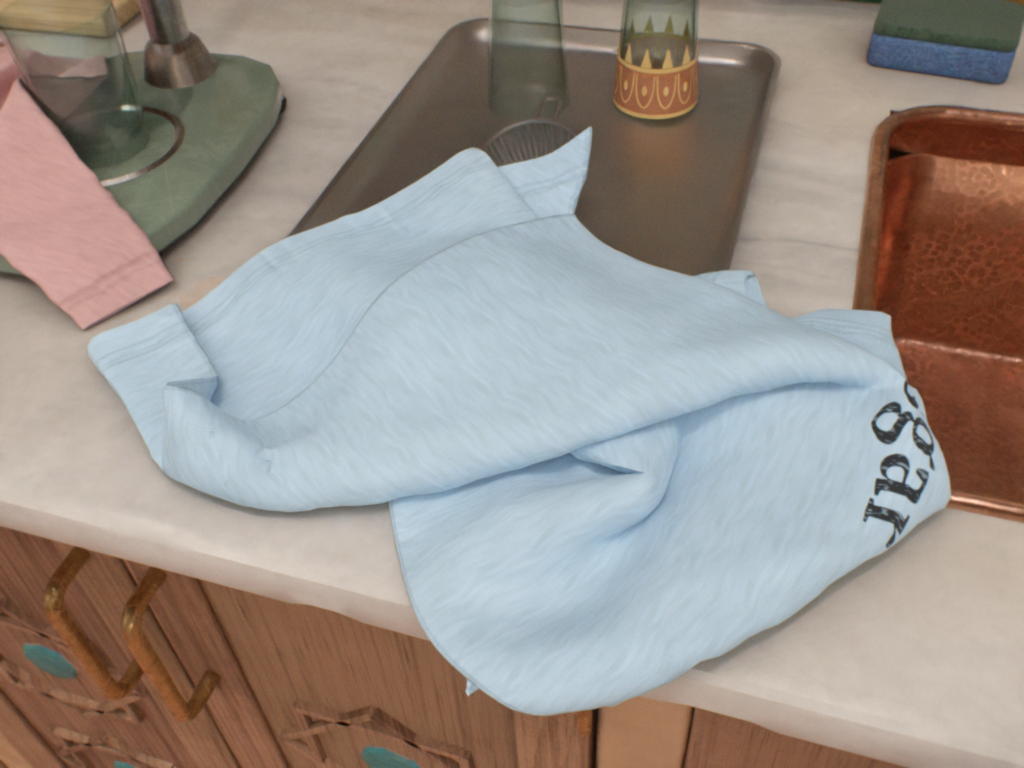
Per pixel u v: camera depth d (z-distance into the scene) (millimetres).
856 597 396
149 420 470
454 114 677
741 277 499
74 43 788
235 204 615
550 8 793
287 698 652
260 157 653
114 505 448
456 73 719
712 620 362
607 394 421
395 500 436
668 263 550
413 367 444
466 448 420
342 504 430
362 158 623
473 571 395
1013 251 698
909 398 414
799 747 478
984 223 692
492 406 428
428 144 651
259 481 426
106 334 505
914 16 683
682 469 432
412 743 624
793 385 435
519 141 648
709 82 692
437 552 405
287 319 512
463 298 460
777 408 427
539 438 419
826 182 602
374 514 437
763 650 381
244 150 625
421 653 544
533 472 434
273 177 635
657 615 363
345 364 468
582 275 484
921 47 677
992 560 405
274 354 506
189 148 620
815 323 483
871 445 404
